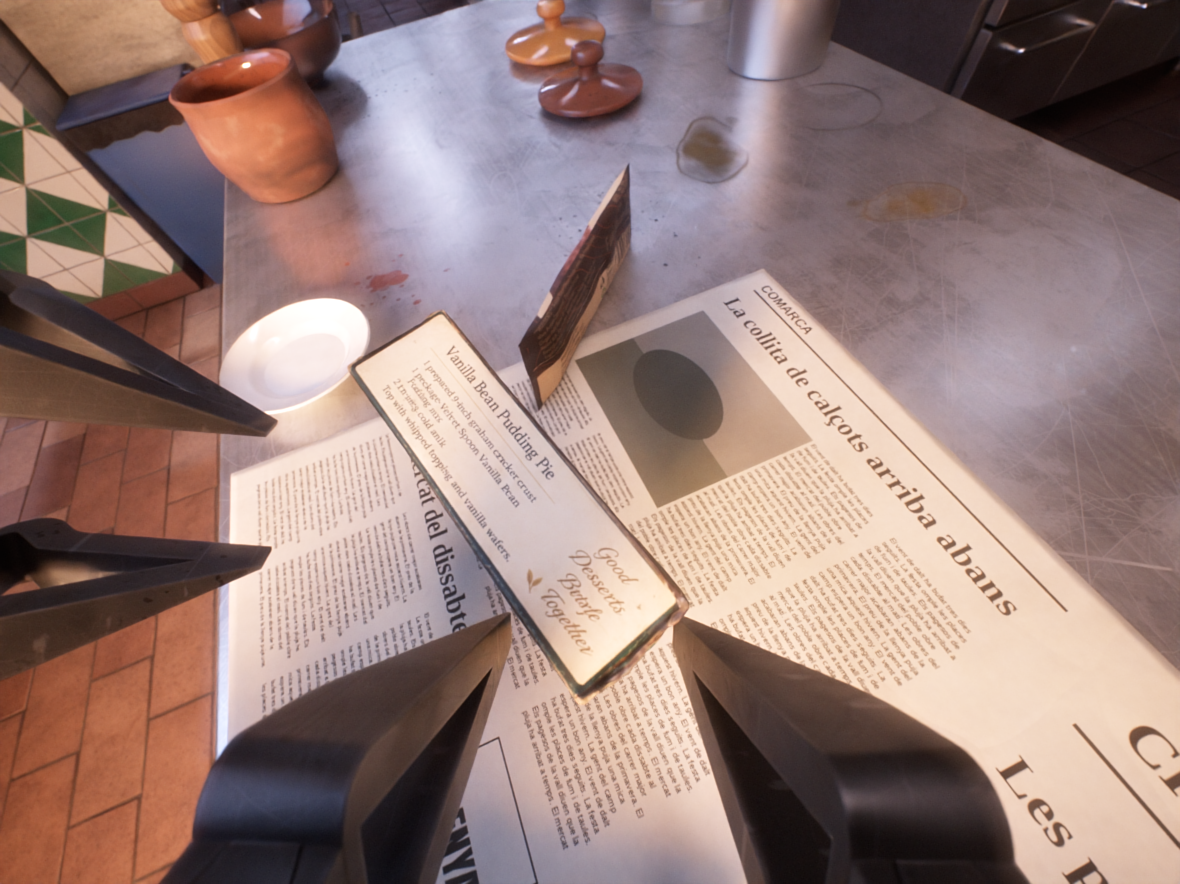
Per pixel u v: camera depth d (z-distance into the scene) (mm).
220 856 58
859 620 224
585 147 486
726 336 328
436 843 88
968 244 348
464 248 419
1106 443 256
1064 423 265
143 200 1656
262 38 682
